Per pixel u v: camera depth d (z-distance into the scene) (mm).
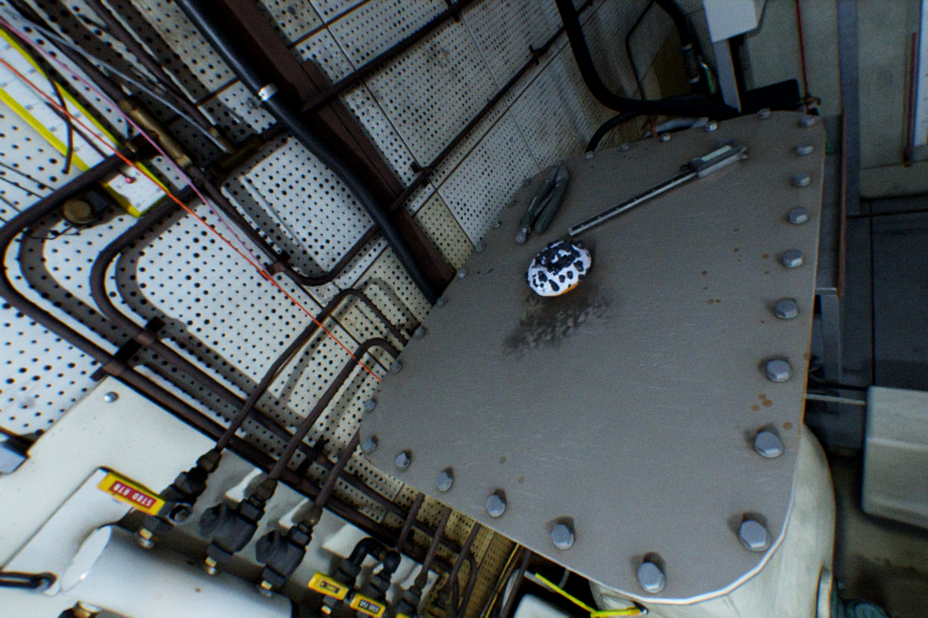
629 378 368
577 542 293
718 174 504
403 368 560
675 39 1725
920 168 1374
